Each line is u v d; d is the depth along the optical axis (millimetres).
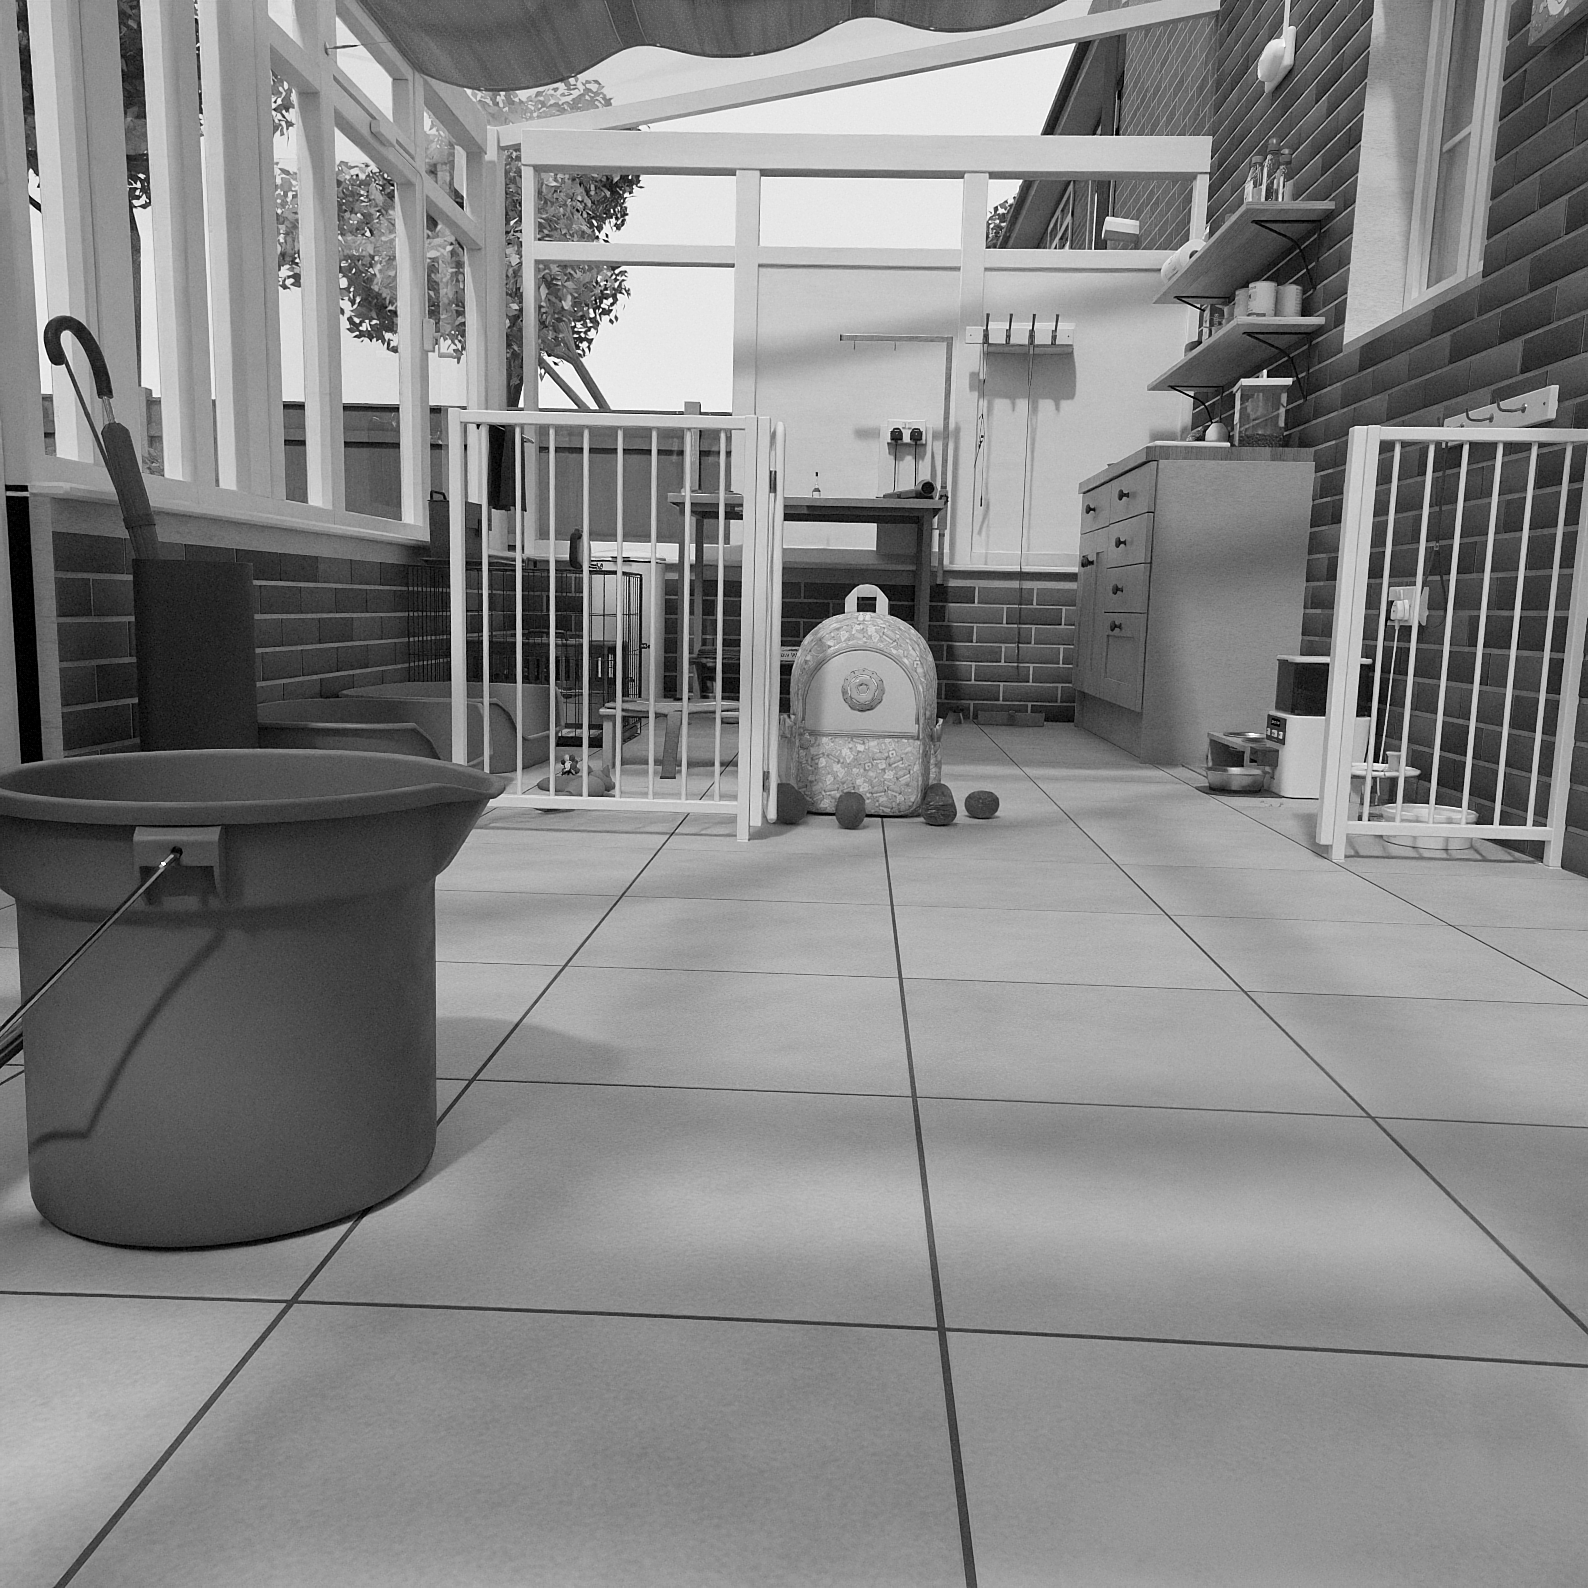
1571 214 2538
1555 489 2559
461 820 991
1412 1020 1523
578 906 1972
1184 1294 898
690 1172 1065
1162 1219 1006
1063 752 4285
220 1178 912
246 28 3227
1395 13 3594
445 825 986
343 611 3601
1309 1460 728
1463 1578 646
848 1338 832
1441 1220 1021
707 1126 1159
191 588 2341
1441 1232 1001
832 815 2883
